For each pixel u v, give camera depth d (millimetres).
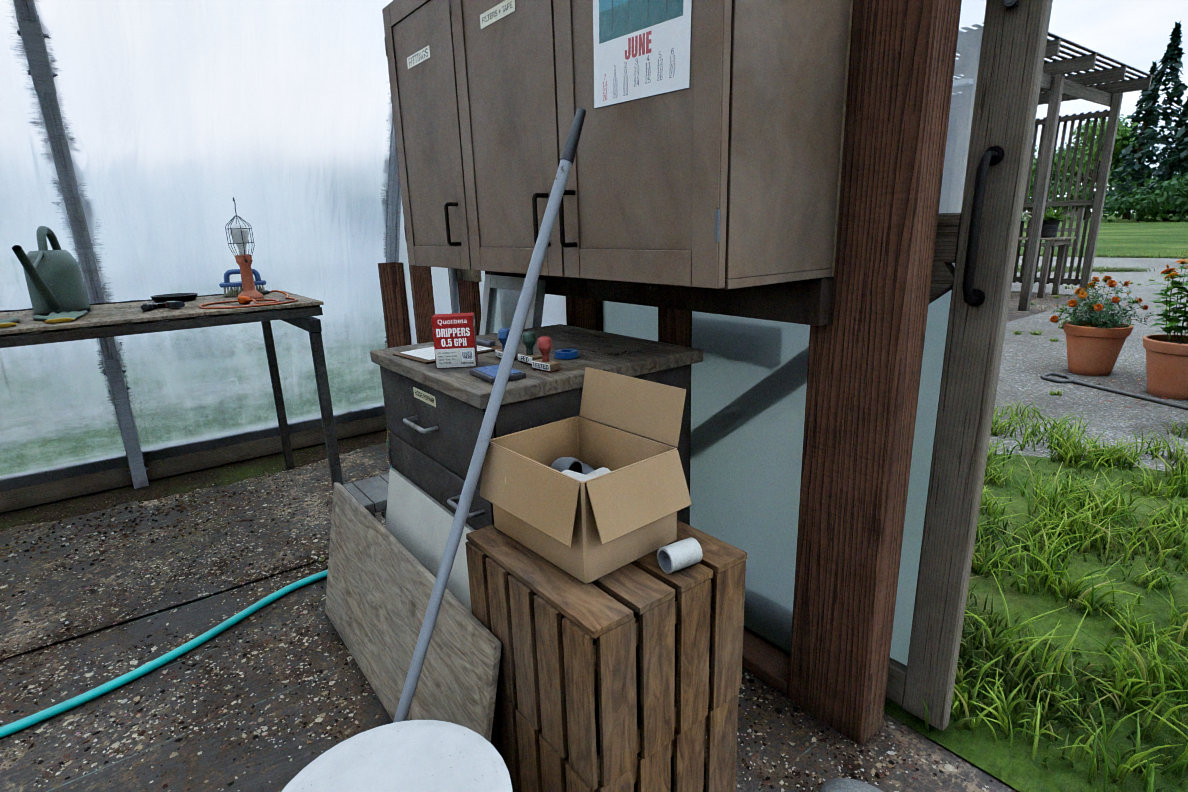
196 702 1528
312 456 3178
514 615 1038
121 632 1812
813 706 1425
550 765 1028
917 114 1021
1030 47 1005
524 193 1392
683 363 1437
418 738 921
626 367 1333
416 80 1708
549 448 1221
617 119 1113
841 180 1143
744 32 927
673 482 1035
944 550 1267
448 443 1324
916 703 1380
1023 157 1042
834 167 1123
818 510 1316
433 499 1444
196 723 1462
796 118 1035
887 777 1266
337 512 1783
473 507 1281
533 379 1228
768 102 987
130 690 1576
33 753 1391
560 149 1253
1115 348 4178
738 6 910
